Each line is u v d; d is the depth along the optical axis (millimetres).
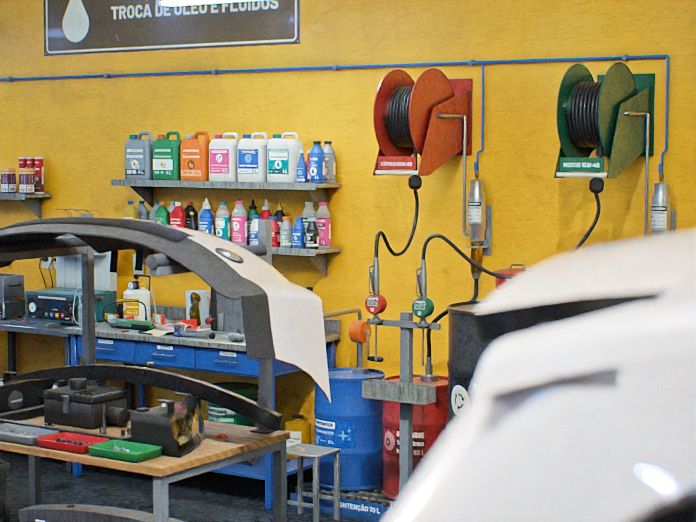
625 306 1440
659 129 6960
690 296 1329
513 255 7441
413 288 7787
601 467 1259
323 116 8030
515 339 1397
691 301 1307
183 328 7907
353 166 7944
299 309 5098
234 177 8184
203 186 8201
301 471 7526
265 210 8175
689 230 1865
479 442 1360
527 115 7342
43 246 5869
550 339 1354
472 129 7521
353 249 7982
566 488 1272
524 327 1511
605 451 1262
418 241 7749
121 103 8845
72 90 9063
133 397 8959
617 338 1303
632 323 1307
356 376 7653
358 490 7545
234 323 8045
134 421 5313
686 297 1328
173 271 5118
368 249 7928
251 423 8194
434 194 7674
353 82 7906
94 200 9024
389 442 7367
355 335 7694
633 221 7067
